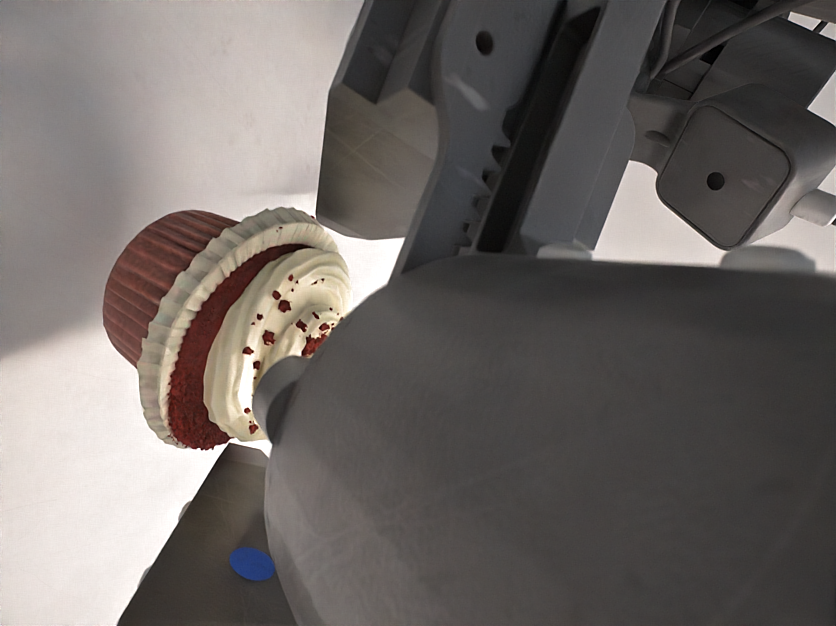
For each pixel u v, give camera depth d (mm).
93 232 155
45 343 155
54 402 167
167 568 91
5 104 121
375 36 75
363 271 354
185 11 154
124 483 214
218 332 116
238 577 97
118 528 223
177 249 124
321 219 144
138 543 241
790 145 164
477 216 73
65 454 180
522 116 78
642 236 655
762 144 170
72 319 161
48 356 158
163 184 172
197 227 132
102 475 201
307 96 222
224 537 107
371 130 87
